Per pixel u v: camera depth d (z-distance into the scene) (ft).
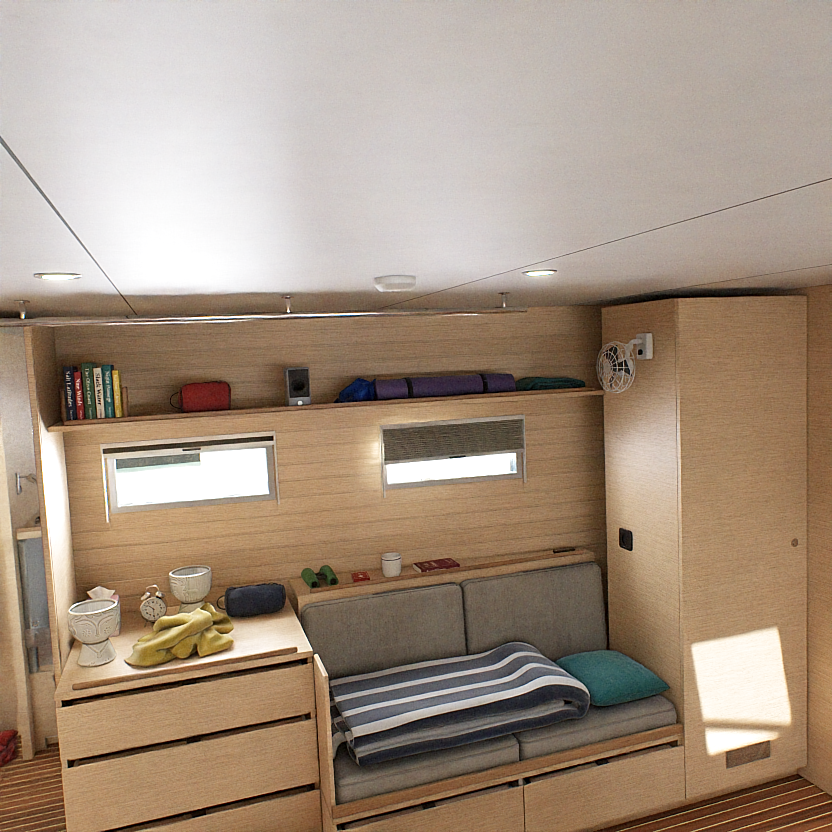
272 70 1.610
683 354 8.630
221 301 7.428
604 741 8.679
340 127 2.027
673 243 4.663
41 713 7.710
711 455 8.856
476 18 1.405
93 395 8.168
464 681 8.823
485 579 10.010
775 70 1.748
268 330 9.813
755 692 9.320
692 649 8.957
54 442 8.352
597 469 11.069
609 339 9.958
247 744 7.943
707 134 2.258
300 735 8.126
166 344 9.510
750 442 9.031
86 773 7.437
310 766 8.187
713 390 8.802
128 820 7.599
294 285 6.185
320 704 7.861
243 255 4.340
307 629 9.166
